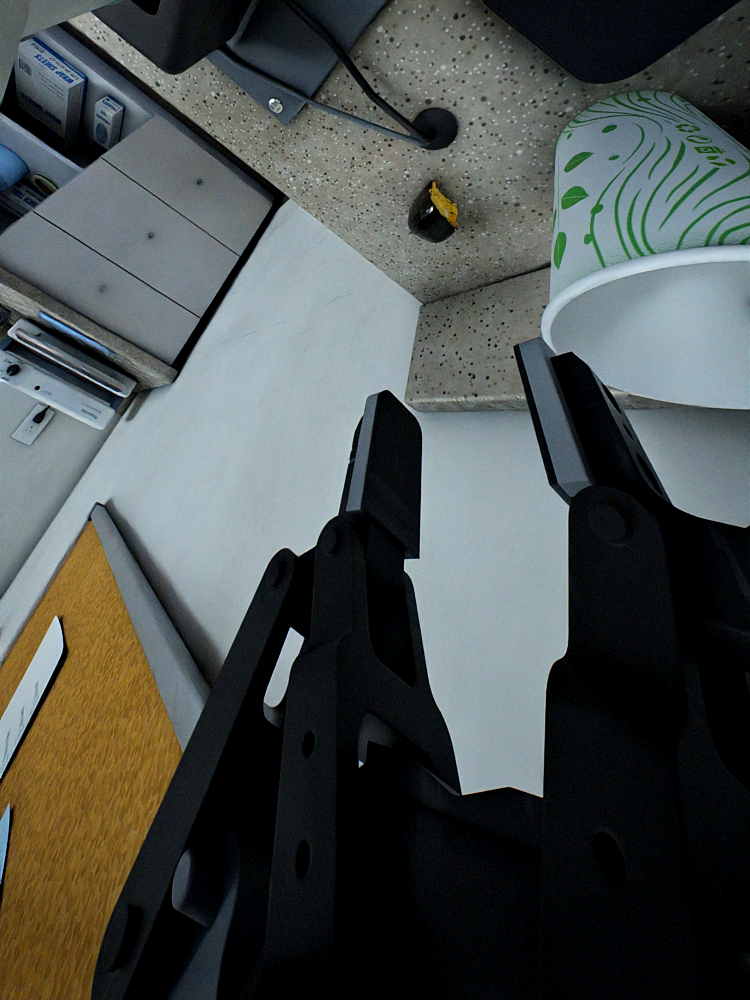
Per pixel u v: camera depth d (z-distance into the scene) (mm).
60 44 1312
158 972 54
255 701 73
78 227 1074
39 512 1179
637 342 137
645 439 162
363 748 63
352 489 94
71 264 1024
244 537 343
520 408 207
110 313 1028
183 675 265
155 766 244
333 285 554
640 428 165
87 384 1199
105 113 1377
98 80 1369
